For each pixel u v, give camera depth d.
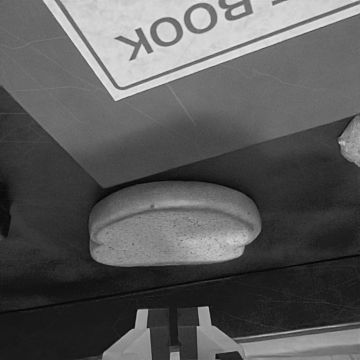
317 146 0.237
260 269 0.382
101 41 0.148
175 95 0.172
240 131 0.193
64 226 0.297
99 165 0.208
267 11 0.142
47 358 0.395
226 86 0.170
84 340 0.394
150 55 0.155
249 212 0.265
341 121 0.221
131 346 0.167
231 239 0.287
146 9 0.139
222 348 0.162
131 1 0.136
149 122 0.184
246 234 0.281
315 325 0.343
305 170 0.256
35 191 0.259
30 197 0.264
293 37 0.152
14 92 0.166
